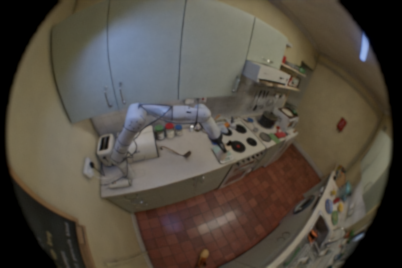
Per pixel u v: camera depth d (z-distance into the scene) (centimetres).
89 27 23.0
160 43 49.1
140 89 62.6
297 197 167.0
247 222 140.8
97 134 94.7
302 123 246.4
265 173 209.4
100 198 67.9
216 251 108.1
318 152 206.9
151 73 59.1
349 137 114.6
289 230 81.3
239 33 57.9
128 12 28.9
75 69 33.4
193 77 71.5
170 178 95.0
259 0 55.3
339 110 134.5
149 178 91.8
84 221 35.2
